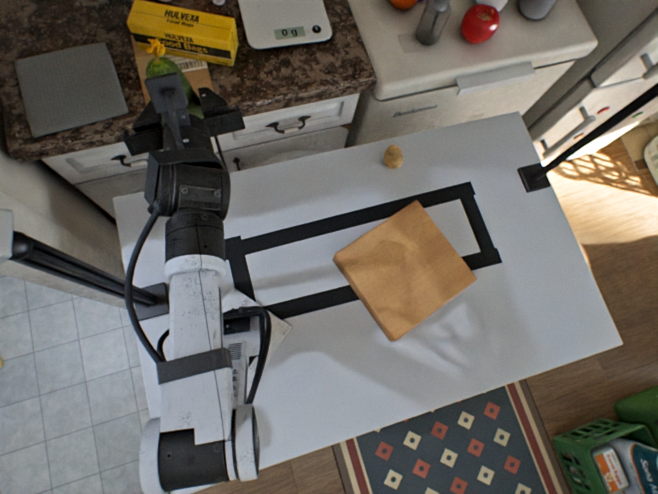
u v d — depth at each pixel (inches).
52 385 56.15
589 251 70.22
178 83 17.59
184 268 14.91
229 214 32.81
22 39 30.08
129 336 58.86
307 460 56.98
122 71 30.24
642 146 77.01
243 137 36.15
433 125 45.74
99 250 38.70
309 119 36.34
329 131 39.46
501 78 37.46
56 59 29.61
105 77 29.45
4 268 29.93
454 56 36.73
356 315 31.71
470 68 36.68
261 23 31.82
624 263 70.31
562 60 39.93
